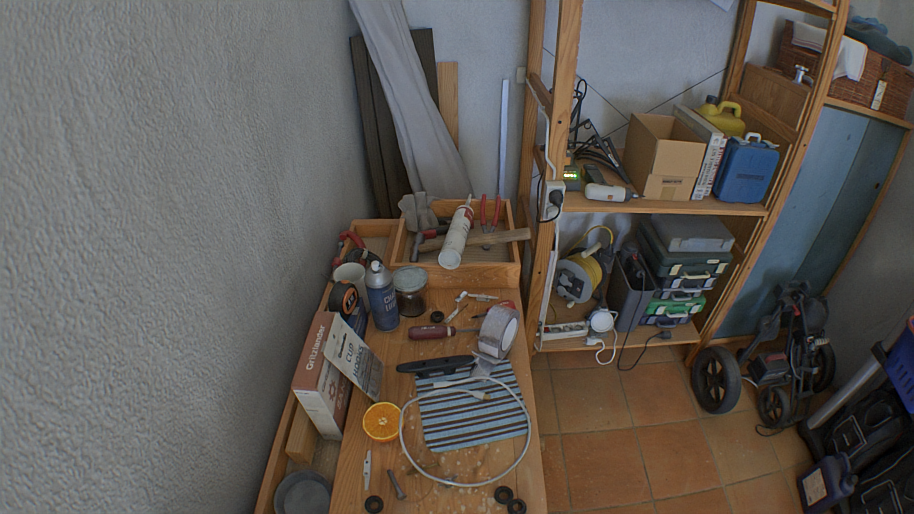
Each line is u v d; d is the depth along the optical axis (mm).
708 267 1364
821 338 1269
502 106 1429
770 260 1436
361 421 641
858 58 867
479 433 625
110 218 314
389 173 1381
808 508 1006
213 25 459
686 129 1153
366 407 664
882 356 925
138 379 340
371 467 574
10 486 131
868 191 1223
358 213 1321
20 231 198
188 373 435
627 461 1341
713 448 1339
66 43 223
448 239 879
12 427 160
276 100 692
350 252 982
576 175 1197
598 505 1211
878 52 876
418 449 603
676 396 1560
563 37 835
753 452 1294
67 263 256
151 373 363
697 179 1132
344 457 585
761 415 1408
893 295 1160
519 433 624
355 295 768
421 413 655
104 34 270
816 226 1322
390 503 527
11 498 125
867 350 1285
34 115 203
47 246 231
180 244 434
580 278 1585
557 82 904
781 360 1350
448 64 1344
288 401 665
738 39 1203
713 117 1225
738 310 1629
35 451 180
